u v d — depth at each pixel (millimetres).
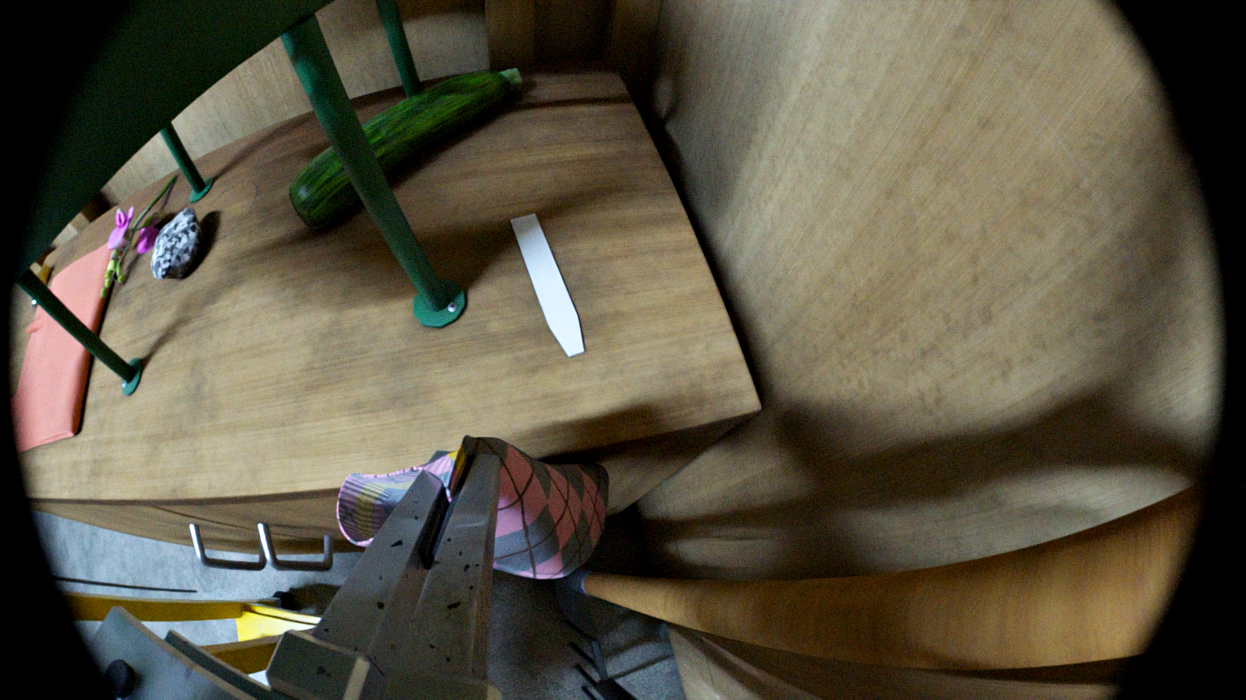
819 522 252
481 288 241
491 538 82
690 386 229
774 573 319
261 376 201
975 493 130
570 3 335
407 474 102
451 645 53
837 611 95
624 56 373
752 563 360
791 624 112
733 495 388
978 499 128
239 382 196
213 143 308
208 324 208
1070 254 80
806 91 191
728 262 328
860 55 146
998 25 74
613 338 236
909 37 116
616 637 779
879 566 192
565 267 252
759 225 274
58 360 153
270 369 203
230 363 200
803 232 229
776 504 308
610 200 280
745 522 368
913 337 162
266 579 701
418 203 264
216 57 60
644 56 377
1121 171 52
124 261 217
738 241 306
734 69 250
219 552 694
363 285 234
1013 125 88
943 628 60
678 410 222
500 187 276
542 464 164
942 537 148
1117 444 65
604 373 227
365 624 53
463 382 216
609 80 350
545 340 231
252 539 382
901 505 177
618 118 323
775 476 306
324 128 115
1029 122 81
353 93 350
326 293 229
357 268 238
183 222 212
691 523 530
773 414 299
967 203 119
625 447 224
